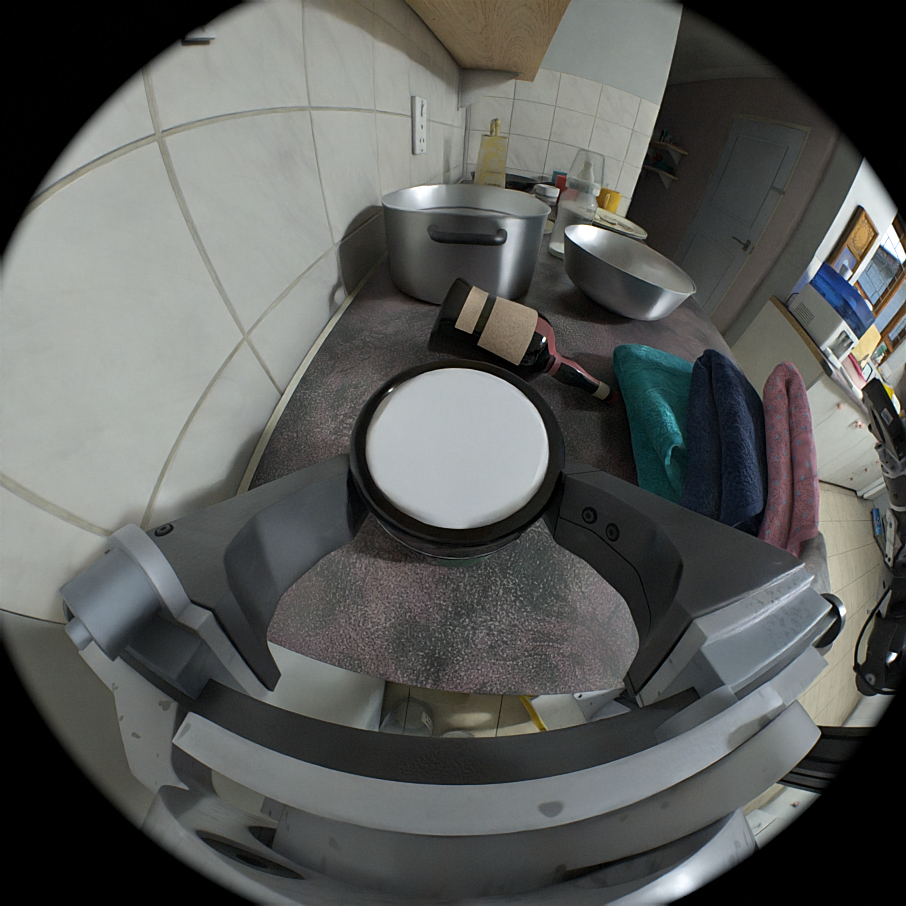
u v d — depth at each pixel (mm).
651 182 1718
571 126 530
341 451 190
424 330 258
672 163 1292
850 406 546
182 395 109
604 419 217
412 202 276
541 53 177
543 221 221
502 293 272
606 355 259
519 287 279
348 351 241
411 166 332
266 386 187
